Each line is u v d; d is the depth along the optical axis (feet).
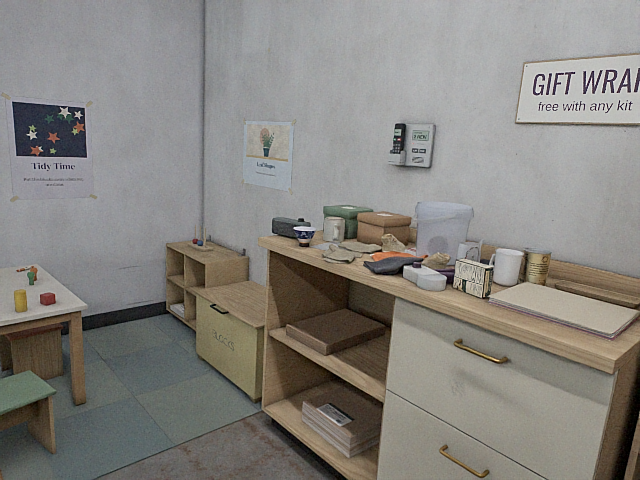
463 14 5.592
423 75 6.099
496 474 3.952
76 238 9.329
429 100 6.068
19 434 6.413
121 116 9.429
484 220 5.652
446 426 4.292
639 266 4.485
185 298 9.966
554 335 3.437
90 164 9.219
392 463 4.856
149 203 10.179
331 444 6.040
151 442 6.422
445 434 4.310
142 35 9.383
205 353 8.605
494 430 3.925
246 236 9.737
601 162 4.641
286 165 8.470
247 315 7.578
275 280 6.437
